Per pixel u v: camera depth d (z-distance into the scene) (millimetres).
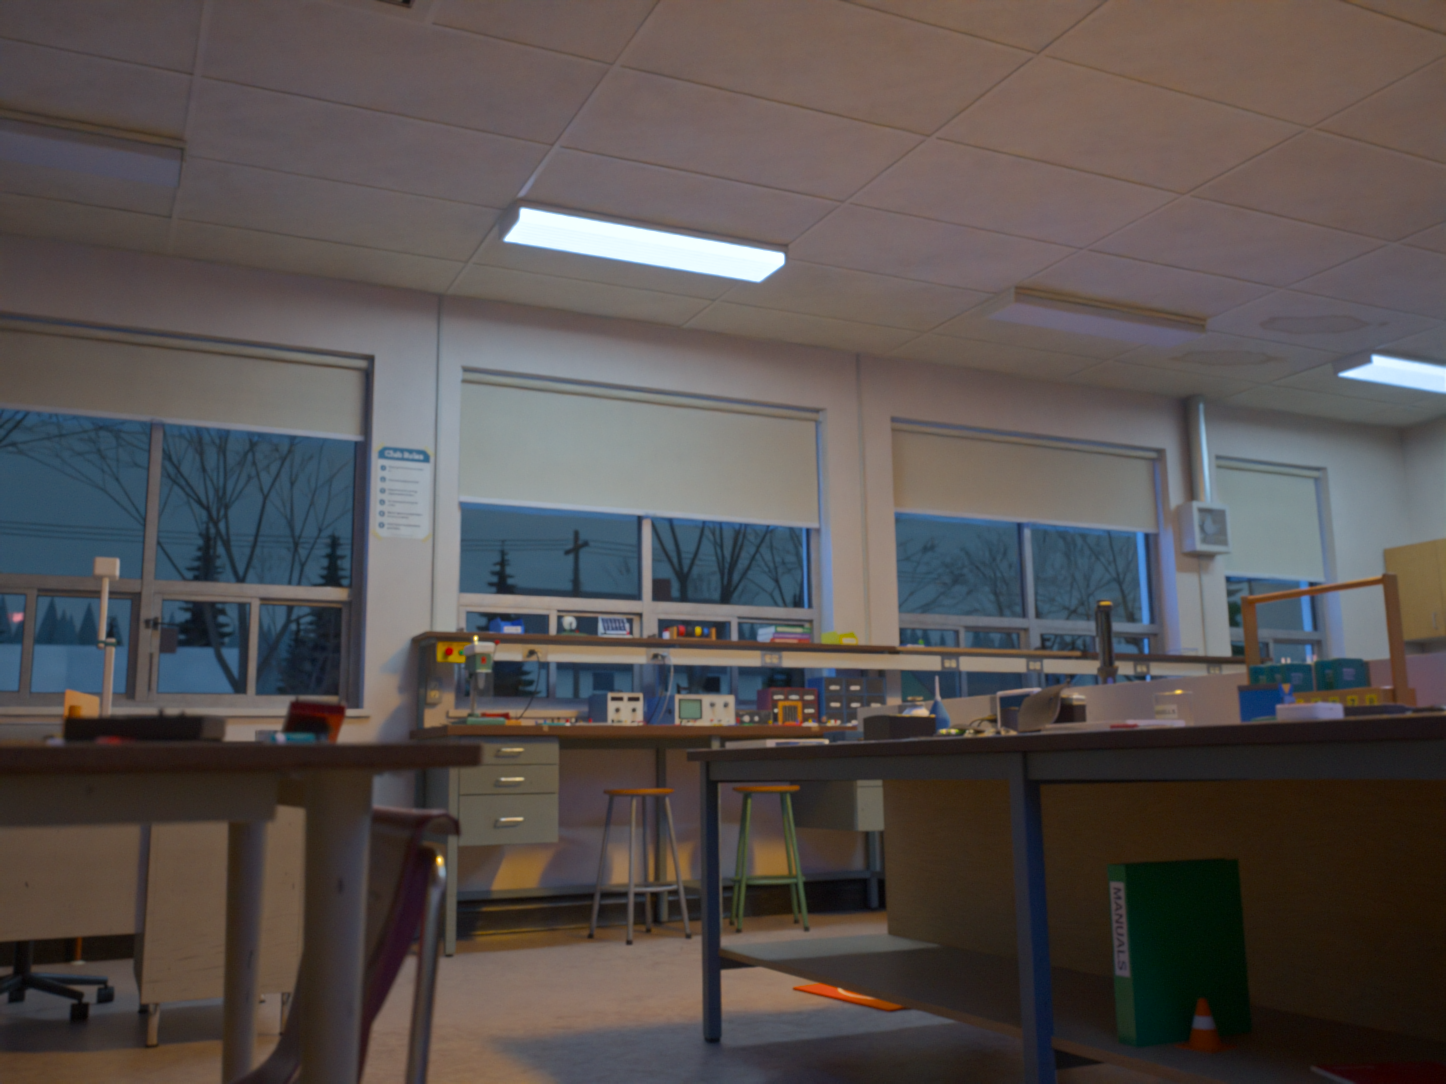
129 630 5618
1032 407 7714
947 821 3502
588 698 6171
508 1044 3479
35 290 5512
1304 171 5097
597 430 6602
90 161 4697
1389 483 8946
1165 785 2802
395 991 4360
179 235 5544
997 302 6377
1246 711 2214
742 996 4166
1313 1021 2390
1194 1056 2118
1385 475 8942
